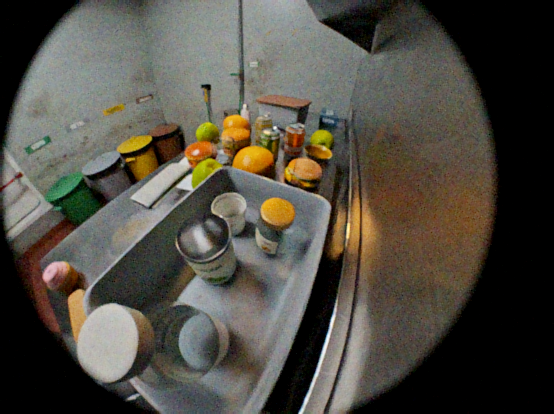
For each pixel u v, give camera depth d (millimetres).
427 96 107
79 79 1029
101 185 1308
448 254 56
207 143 521
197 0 962
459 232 53
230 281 250
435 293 53
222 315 207
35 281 759
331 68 908
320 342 121
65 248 264
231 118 599
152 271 229
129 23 1172
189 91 1624
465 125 59
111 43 1131
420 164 109
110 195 1418
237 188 360
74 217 1097
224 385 133
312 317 185
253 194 344
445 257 57
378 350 70
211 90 1487
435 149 90
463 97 60
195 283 245
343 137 764
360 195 269
